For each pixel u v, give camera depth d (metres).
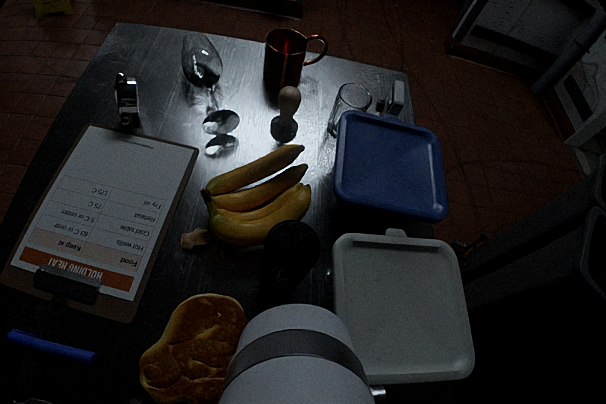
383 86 0.749
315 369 0.125
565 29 2.141
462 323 0.398
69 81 1.684
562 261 0.750
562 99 2.350
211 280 0.465
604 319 0.653
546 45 2.306
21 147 1.438
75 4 2.024
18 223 0.443
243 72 0.683
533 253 0.933
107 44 0.654
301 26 2.310
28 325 0.383
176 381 0.359
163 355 0.362
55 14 1.945
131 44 0.666
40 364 0.365
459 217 1.739
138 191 0.504
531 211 1.878
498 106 2.326
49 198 0.468
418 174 0.512
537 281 0.804
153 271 0.455
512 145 2.139
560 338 0.802
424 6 2.877
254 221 0.466
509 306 0.900
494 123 2.212
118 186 0.501
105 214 0.475
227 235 0.442
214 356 0.376
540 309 0.812
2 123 1.477
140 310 0.426
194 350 0.372
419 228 0.577
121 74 0.498
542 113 2.431
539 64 2.478
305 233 0.367
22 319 0.384
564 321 0.759
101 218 0.471
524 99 2.467
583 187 0.895
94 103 0.574
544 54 2.361
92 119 0.556
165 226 0.487
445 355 0.381
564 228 0.901
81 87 0.586
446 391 0.449
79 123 0.547
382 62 2.280
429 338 0.388
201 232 0.488
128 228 0.472
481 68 2.541
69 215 0.462
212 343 0.379
